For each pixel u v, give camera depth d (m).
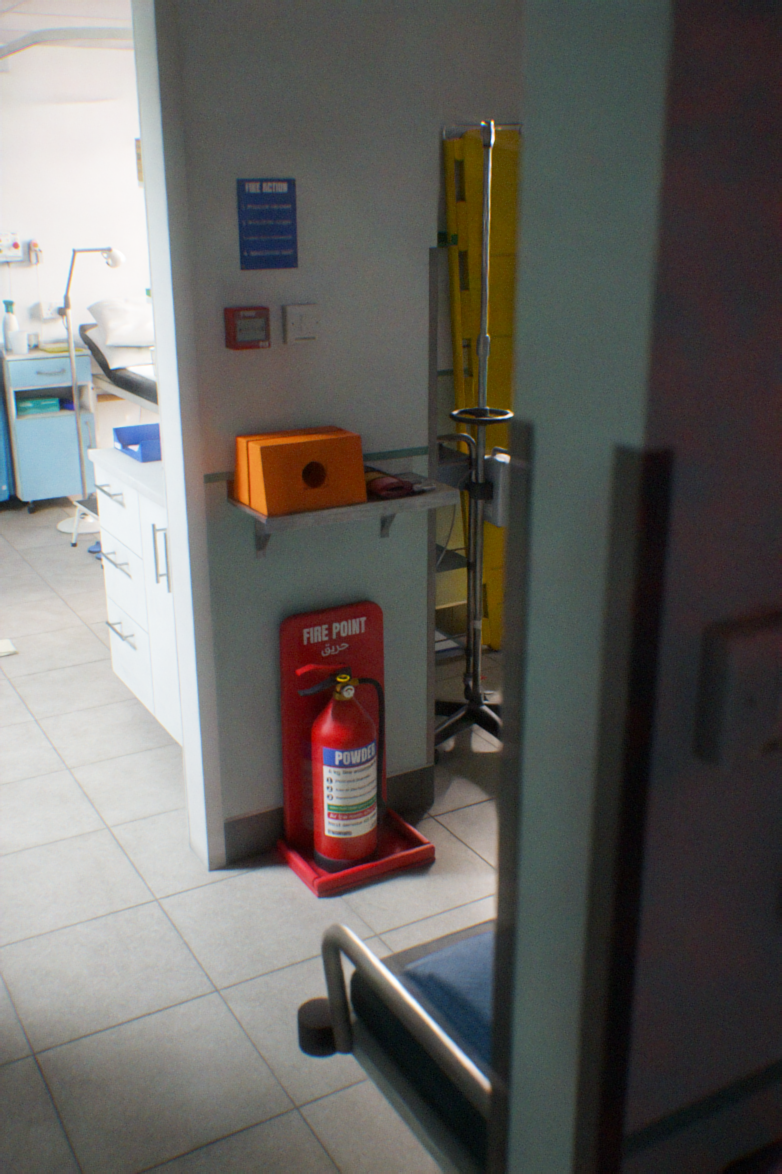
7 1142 2.131
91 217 6.375
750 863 0.790
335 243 2.675
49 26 5.338
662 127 0.586
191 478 2.651
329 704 2.858
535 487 0.730
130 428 3.726
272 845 3.052
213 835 2.949
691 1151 0.851
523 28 3.949
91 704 3.941
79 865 3.002
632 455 0.642
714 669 0.700
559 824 0.768
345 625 2.922
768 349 0.664
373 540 2.951
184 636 2.829
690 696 0.713
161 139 2.413
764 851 0.794
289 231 2.610
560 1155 0.837
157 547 3.176
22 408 6.157
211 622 2.778
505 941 0.849
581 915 0.764
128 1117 2.186
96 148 6.288
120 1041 2.382
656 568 0.665
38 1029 2.417
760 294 0.649
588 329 0.661
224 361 2.622
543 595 0.741
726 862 0.776
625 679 0.680
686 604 0.689
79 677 4.159
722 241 0.625
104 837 3.131
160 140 2.422
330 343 2.739
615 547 0.668
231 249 2.558
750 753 0.709
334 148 2.610
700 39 0.581
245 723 2.915
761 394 0.671
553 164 0.664
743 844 0.780
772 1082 0.879
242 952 2.656
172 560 2.812
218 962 2.622
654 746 0.710
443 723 3.524
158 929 2.741
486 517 3.442
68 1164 2.082
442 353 4.149
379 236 2.724
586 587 0.702
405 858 2.957
